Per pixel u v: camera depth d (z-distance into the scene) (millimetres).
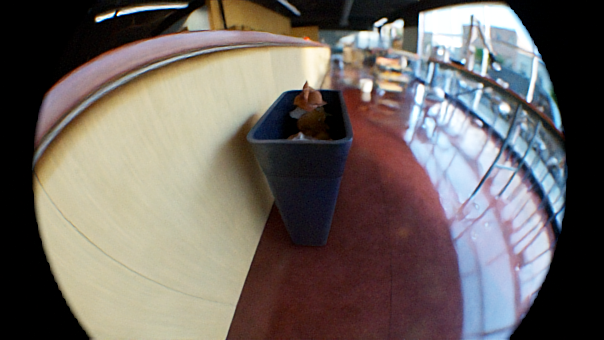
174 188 377
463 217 864
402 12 4862
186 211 423
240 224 760
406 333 439
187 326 313
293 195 584
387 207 1084
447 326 359
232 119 634
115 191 193
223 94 546
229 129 623
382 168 1395
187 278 388
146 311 190
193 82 388
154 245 290
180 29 2413
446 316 413
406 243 853
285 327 583
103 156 160
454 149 1532
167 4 1334
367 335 496
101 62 69
